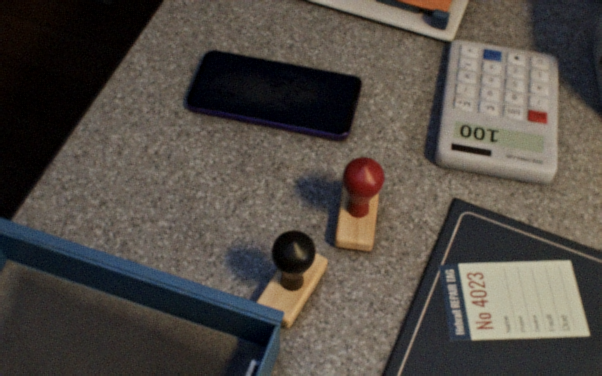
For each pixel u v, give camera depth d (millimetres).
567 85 748
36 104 1887
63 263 594
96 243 642
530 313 616
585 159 702
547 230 662
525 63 744
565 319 614
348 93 721
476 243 649
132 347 589
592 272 638
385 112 724
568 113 730
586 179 691
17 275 617
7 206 1733
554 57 751
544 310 618
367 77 746
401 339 602
